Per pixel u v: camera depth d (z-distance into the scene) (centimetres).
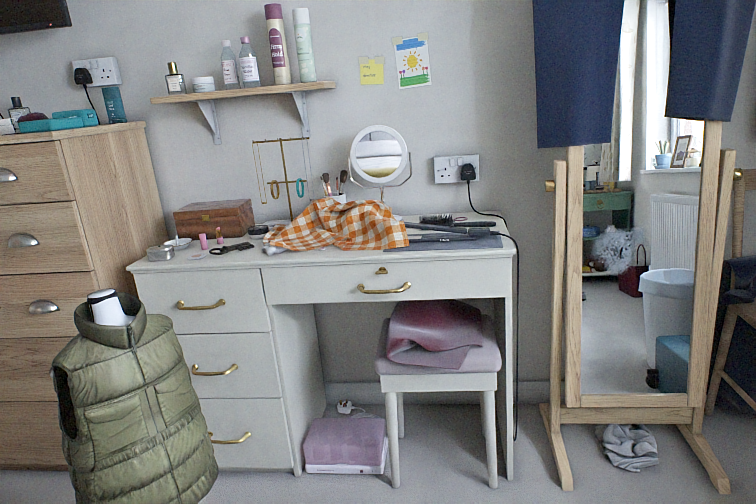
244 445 164.6
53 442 172.7
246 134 177.6
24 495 171.6
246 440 163.9
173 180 186.2
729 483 147.4
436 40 160.9
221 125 177.7
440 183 174.9
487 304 186.6
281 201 183.8
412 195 177.3
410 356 144.1
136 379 100.1
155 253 149.8
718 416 179.2
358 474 167.4
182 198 188.0
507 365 146.6
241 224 168.9
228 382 157.7
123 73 176.1
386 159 164.2
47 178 142.3
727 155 136.3
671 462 160.4
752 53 151.6
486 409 148.3
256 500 160.3
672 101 135.1
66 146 142.5
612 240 146.9
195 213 167.4
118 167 164.5
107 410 96.7
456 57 161.8
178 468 107.7
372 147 163.5
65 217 145.4
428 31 160.4
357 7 160.7
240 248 152.2
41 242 148.9
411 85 165.9
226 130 178.0
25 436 173.4
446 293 139.8
